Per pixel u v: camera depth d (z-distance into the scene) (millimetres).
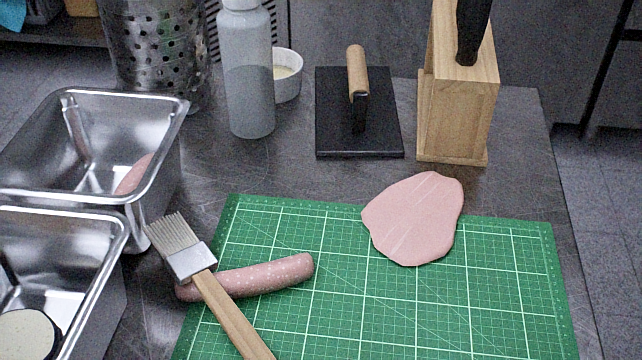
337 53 1924
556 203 688
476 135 704
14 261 573
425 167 733
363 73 763
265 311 573
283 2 1832
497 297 587
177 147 673
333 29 1870
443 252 619
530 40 1812
